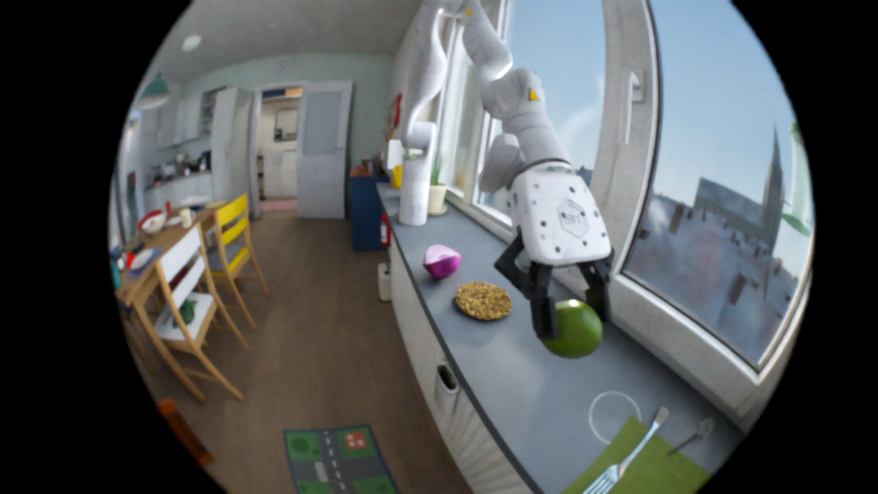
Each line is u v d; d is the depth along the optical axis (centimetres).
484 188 26.8
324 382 82.2
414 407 83.3
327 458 43.3
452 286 42.3
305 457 38.4
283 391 65.9
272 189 337.3
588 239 19.3
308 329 112.1
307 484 25.2
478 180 26.1
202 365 42.8
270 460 26.1
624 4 18.2
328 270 178.7
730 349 10.7
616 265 33.6
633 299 29.7
